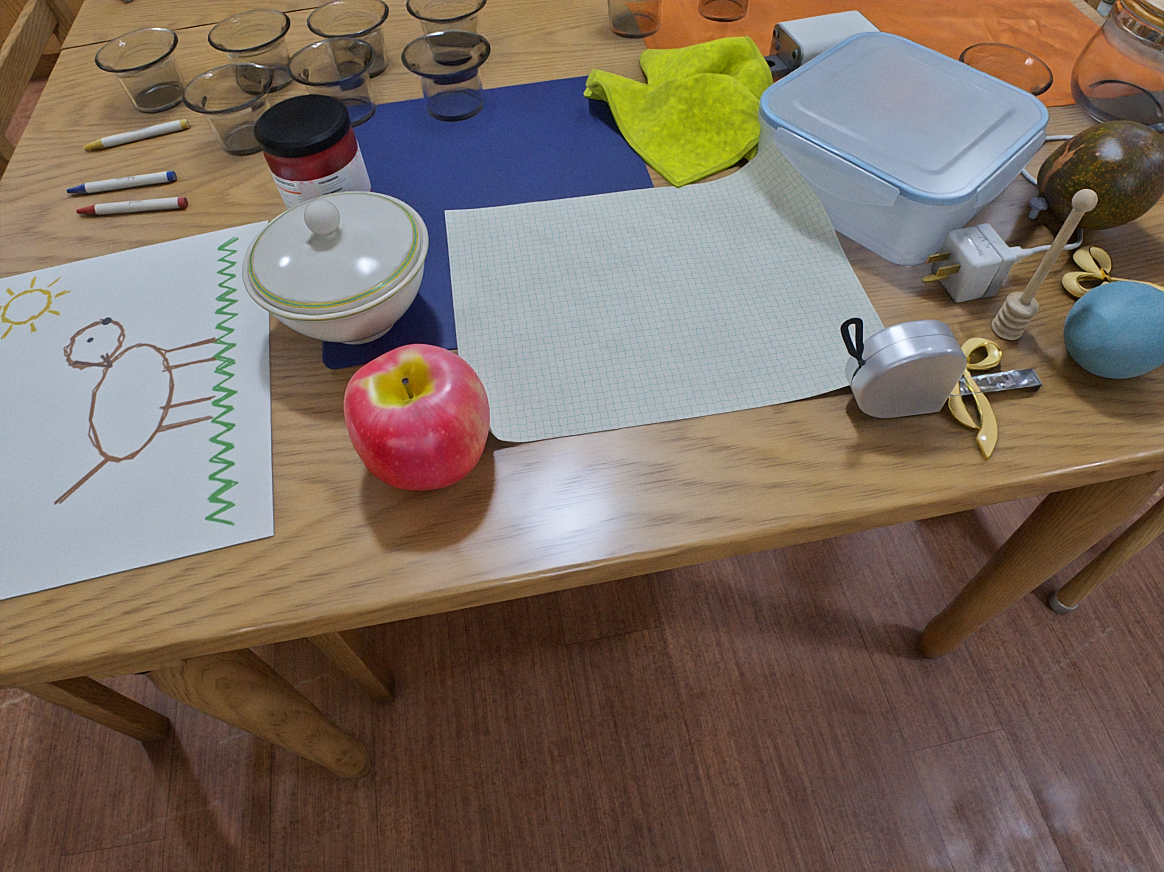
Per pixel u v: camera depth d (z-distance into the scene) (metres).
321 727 0.841
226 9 0.762
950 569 1.185
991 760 1.019
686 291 0.498
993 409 0.439
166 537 0.405
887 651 1.114
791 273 0.507
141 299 0.513
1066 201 0.494
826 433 0.432
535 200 0.558
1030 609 1.142
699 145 0.583
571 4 0.736
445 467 0.379
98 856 0.980
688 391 0.452
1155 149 0.453
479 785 1.026
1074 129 0.597
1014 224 0.531
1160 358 0.411
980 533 1.219
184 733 1.074
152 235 0.554
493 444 0.435
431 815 1.005
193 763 1.049
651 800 1.008
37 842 0.990
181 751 1.059
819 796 1.003
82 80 0.693
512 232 0.537
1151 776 0.995
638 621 1.154
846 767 1.023
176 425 0.449
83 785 1.033
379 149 0.602
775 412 0.442
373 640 1.149
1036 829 0.966
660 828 0.988
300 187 0.503
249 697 0.668
